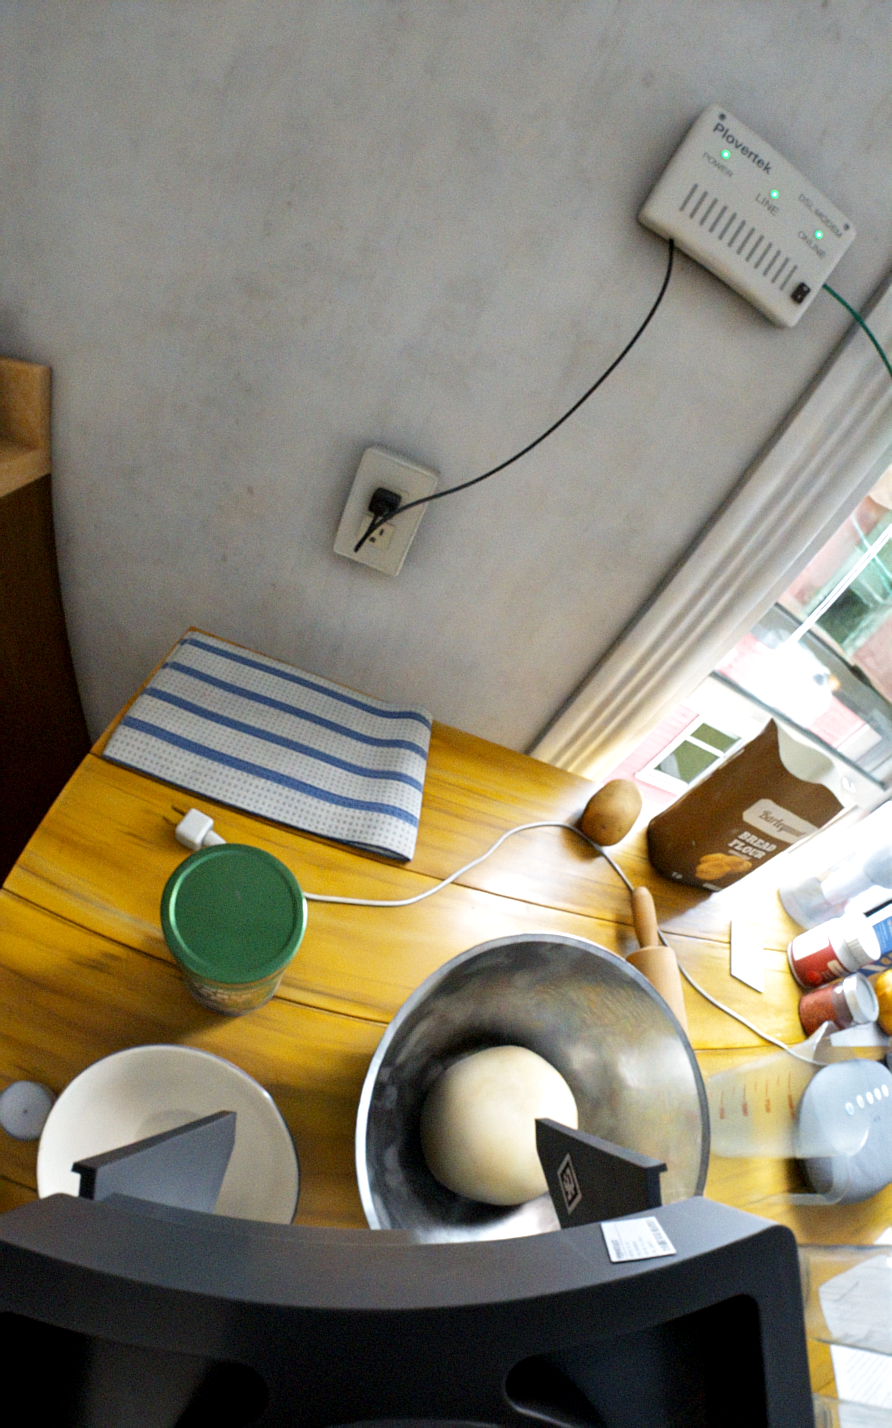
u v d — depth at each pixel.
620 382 0.362
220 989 0.208
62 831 0.299
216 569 0.528
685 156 0.194
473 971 0.317
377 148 0.224
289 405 0.393
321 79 0.177
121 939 0.277
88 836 0.309
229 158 0.218
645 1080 0.311
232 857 0.233
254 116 0.194
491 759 0.585
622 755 0.717
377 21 0.145
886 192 0.182
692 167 0.199
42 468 0.402
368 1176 0.203
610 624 0.552
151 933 0.292
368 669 0.628
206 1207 0.072
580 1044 0.347
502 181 0.244
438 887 0.430
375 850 0.429
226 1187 0.197
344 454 0.430
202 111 0.183
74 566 0.520
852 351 0.282
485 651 0.595
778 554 0.444
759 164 0.185
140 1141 0.059
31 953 0.234
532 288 0.310
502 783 0.566
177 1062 0.218
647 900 0.485
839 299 0.249
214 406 0.389
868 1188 0.290
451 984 0.311
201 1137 0.078
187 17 0.125
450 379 0.375
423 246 0.288
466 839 0.488
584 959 0.333
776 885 0.690
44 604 0.518
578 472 0.430
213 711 0.439
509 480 0.442
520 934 0.311
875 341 0.258
